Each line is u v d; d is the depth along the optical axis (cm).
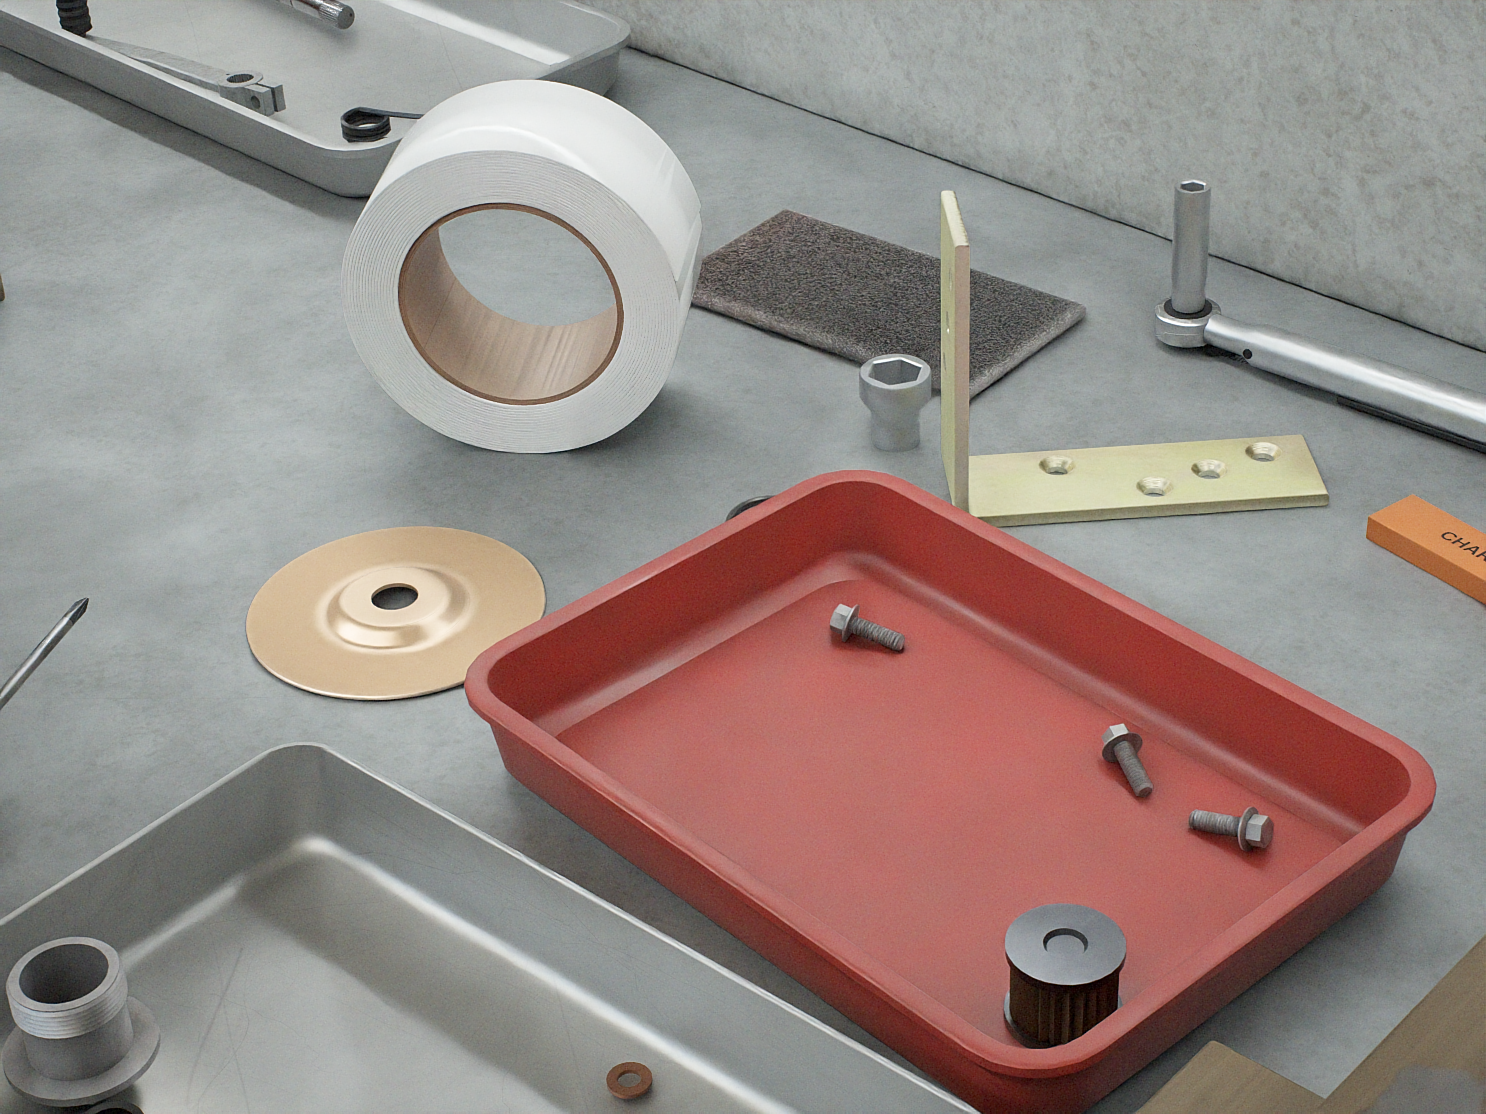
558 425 98.5
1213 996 72.1
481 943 76.7
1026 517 93.8
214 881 78.6
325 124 123.8
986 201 114.8
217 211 117.2
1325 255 105.6
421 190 93.9
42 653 87.1
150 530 96.1
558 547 94.1
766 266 109.1
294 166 118.4
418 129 97.4
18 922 73.2
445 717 86.2
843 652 87.5
